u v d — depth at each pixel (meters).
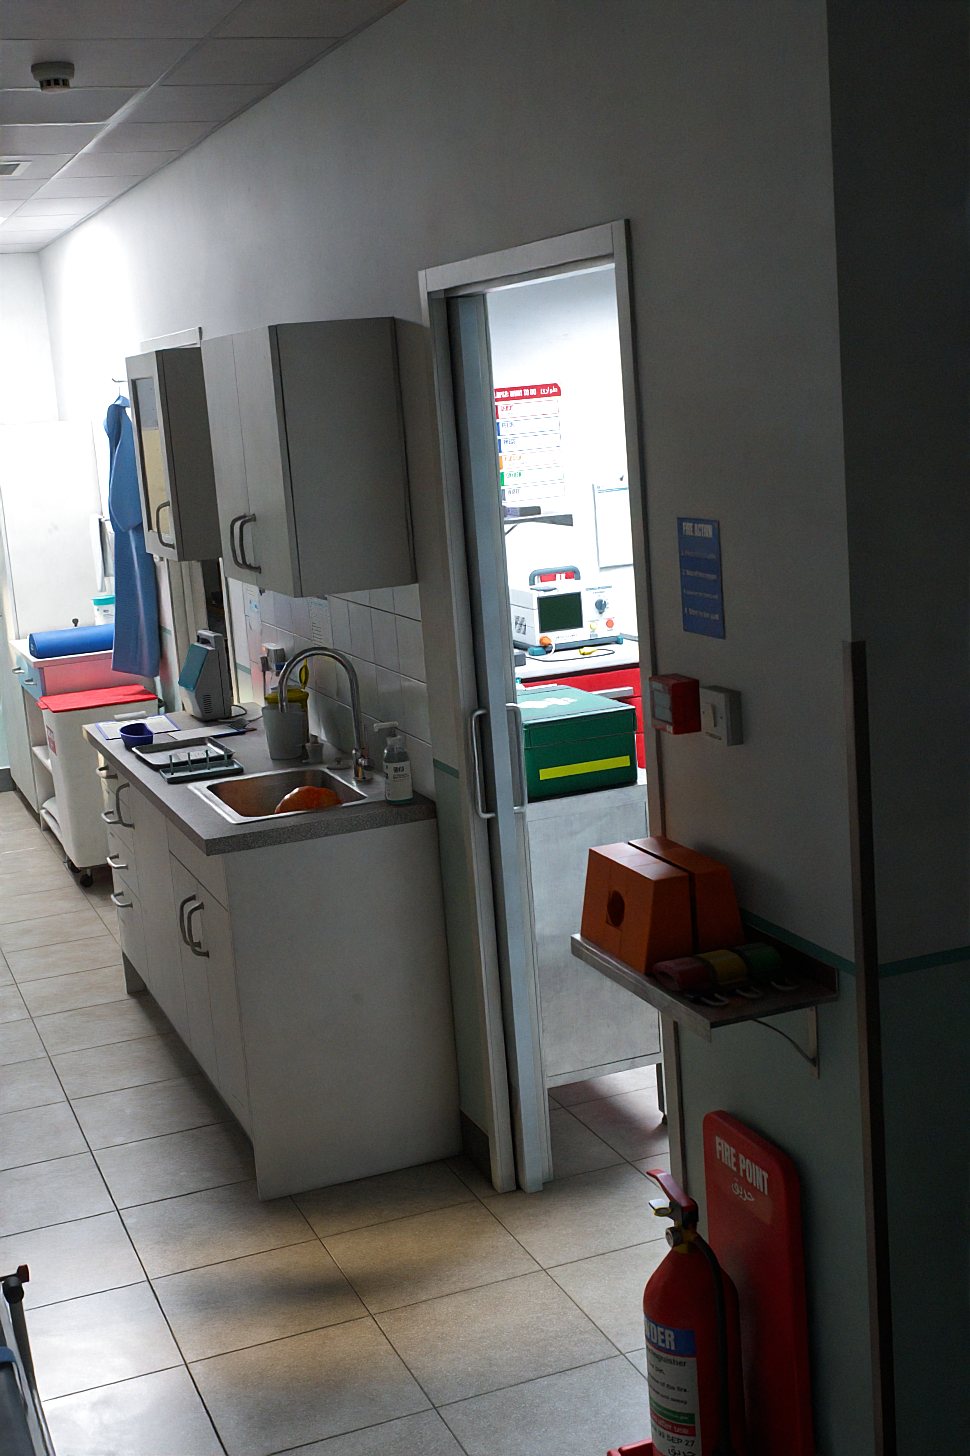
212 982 4.556
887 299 2.489
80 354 8.317
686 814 3.113
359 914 4.350
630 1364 3.528
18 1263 4.148
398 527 4.244
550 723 4.359
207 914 4.492
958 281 2.526
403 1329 3.726
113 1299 3.946
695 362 2.860
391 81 3.974
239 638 6.102
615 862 2.974
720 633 2.902
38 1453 2.449
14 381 9.108
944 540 2.580
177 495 5.344
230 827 4.282
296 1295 3.901
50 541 8.280
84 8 3.663
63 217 7.553
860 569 2.536
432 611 4.210
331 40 4.197
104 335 7.677
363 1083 4.418
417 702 4.409
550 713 4.441
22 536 8.231
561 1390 3.457
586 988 4.482
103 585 8.136
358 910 4.347
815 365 2.536
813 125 2.457
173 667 7.267
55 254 8.588
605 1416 3.359
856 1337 2.812
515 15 3.315
